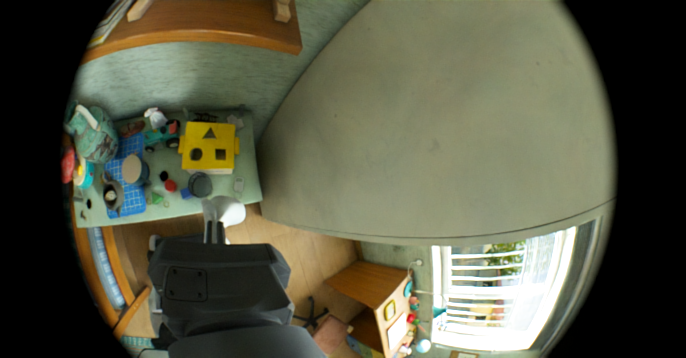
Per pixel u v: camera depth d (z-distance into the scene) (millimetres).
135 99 213
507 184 143
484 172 170
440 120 214
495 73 131
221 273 72
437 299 1040
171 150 381
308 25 310
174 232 719
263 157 957
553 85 60
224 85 421
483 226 171
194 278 56
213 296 53
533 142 106
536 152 104
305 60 444
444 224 222
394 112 275
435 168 230
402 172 278
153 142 303
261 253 106
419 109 238
